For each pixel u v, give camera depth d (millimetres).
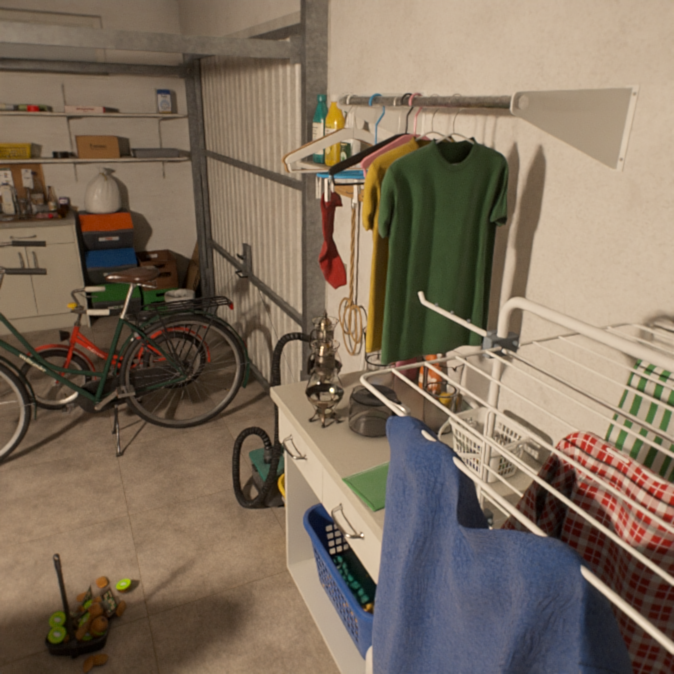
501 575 642
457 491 690
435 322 1438
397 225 1291
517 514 627
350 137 1712
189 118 4505
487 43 1565
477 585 675
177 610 2204
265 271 3582
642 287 1242
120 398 3204
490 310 1707
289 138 2905
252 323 4035
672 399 981
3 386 3880
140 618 2171
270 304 3605
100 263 4835
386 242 1401
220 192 4302
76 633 2007
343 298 2565
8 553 2470
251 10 3203
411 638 851
